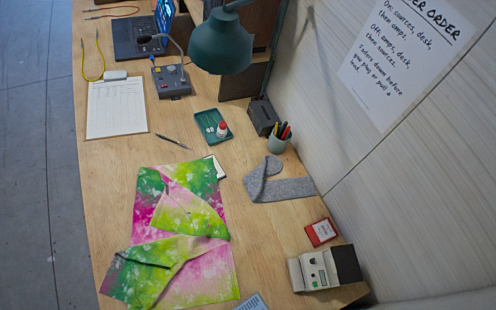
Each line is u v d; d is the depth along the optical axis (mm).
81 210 1486
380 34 549
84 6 1295
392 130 596
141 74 1090
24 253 1303
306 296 746
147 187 836
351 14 614
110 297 663
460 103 436
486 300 380
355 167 740
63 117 1790
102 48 1143
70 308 1217
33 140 1659
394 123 584
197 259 751
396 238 653
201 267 741
